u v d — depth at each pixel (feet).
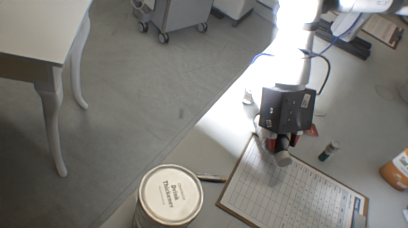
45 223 4.504
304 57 2.029
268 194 2.265
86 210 4.763
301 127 2.186
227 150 2.432
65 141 5.377
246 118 2.697
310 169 2.513
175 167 1.750
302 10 1.923
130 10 8.147
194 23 7.937
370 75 3.644
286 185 2.355
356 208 2.393
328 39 3.834
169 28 7.449
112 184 5.123
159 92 6.641
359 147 2.842
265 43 8.835
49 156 5.138
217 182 2.233
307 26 1.953
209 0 7.663
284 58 2.052
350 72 3.573
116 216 1.904
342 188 2.478
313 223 2.214
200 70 7.413
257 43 8.731
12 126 5.293
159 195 1.624
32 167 4.953
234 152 2.437
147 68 6.991
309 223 2.206
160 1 7.062
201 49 7.914
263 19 9.621
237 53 8.204
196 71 7.354
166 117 6.274
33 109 5.599
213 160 2.340
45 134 5.361
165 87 6.776
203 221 2.027
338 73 3.496
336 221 2.274
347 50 3.816
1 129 5.209
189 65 7.420
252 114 2.746
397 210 2.505
